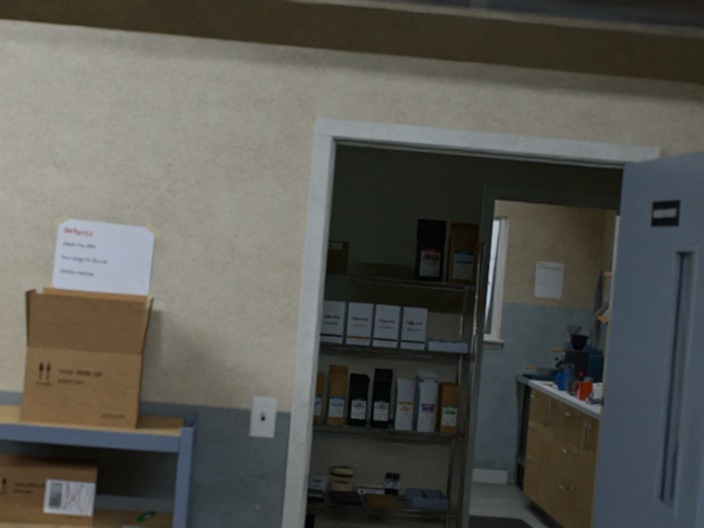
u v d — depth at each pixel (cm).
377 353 780.8
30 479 430.3
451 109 470.1
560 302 1249.9
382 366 781.0
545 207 1248.2
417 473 782.8
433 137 468.4
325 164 466.3
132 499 465.1
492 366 1246.9
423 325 742.4
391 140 467.6
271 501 467.8
